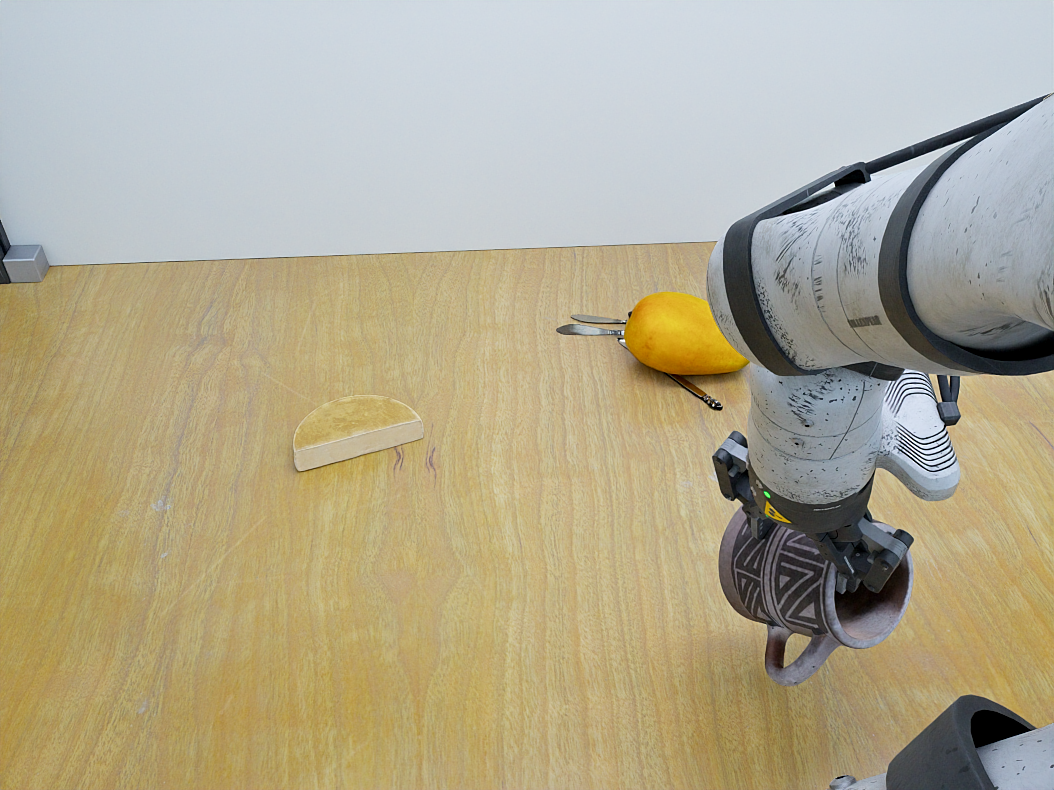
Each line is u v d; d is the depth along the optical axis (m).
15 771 0.783
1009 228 0.195
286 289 1.280
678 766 0.789
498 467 1.039
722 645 0.874
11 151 1.208
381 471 1.034
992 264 0.200
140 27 1.122
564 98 1.216
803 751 0.799
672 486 1.019
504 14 1.143
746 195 1.326
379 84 1.187
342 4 1.122
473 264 1.326
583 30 1.162
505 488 1.016
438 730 0.811
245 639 0.877
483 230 1.331
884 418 0.571
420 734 0.809
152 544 0.958
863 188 0.348
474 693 0.837
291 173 1.255
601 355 1.181
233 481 1.022
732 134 1.265
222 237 1.309
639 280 1.299
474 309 1.249
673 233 1.357
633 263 1.329
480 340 1.202
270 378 1.146
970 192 0.227
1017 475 1.033
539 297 1.269
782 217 0.396
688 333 1.094
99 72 1.153
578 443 1.067
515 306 1.255
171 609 0.901
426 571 0.935
